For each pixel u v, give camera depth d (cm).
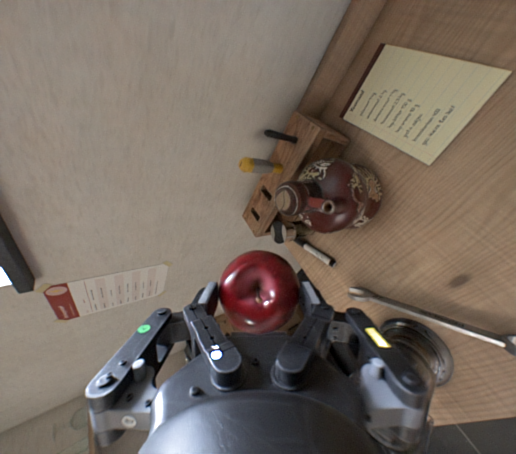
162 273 63.1
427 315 30.7
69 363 74.7
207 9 24.7
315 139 35.6
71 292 47.9
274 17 29.1
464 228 28.6
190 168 41.4
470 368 28.5
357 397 7.0
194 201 48.6
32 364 61.8
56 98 23.3
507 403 25.4
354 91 39.5
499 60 24.3
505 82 24.1
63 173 29.4
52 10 18.5
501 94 24.5
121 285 56.5
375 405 7.1
